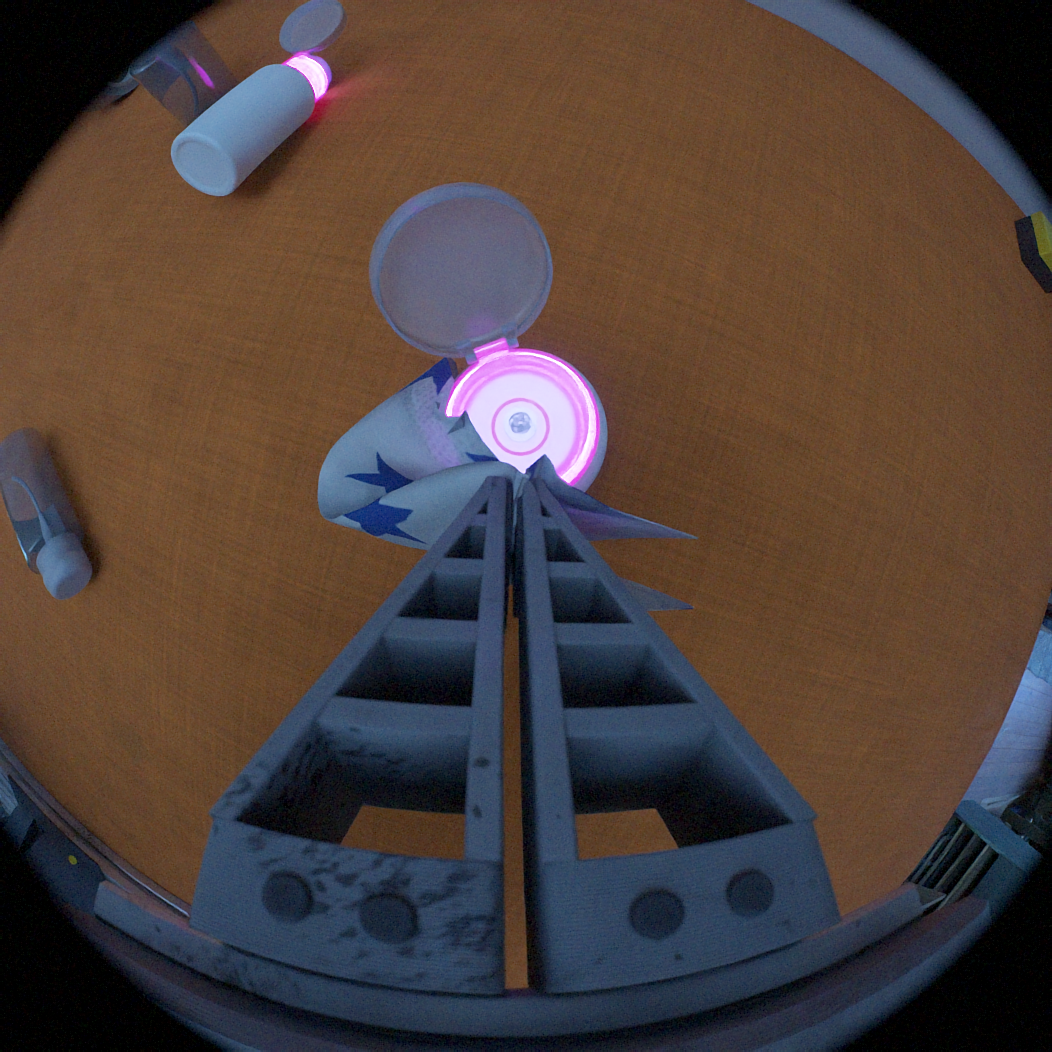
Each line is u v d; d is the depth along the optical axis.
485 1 0.203
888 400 0.246
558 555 0.079
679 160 0.227
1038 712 1.318
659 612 0.256
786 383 0.244
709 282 0.237
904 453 0.250
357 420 0.241
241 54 0.198
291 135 0.217
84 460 0.237
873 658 0.265
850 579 0.258
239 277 0.229
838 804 0.279
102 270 0.220
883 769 0.278
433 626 0.055
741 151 0.225
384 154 0.223
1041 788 1.413
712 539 0.252
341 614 0.253
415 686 0.058
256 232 0.226
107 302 0.224
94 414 0.234
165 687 0.256
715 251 0.234
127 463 0.239
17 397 0.226
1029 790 1.417
